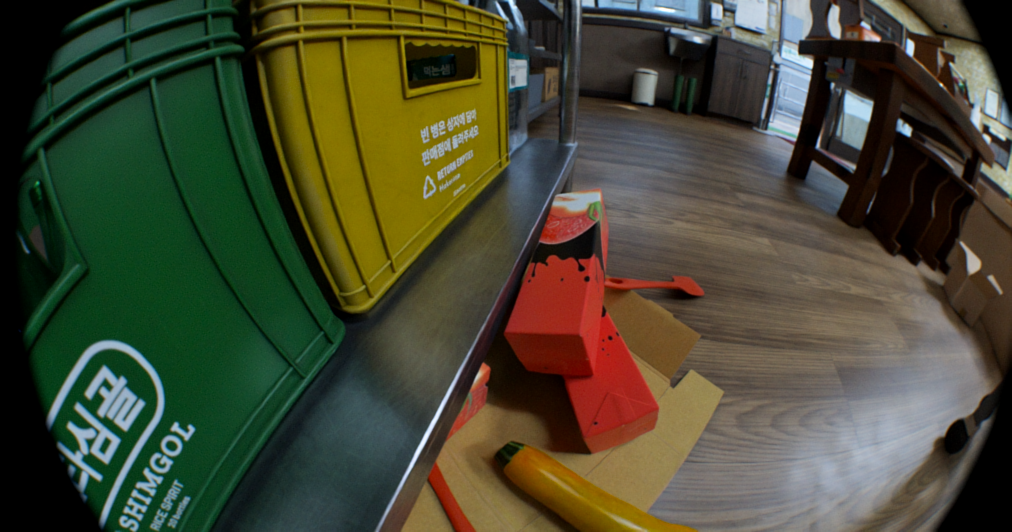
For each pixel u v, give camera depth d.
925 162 0.300
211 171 0.079
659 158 1.060
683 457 0.220
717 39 1.864
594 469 0.217
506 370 0.316
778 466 0.188
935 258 0.375
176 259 0.067
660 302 0.429
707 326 0.380
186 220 0.070
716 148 1.309
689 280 0.458
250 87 0.106
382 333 0.195
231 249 0.095
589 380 0.237
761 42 1.885
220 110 0.075
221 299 0.090
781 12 1.581
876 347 0.264
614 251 0.544
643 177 0.874
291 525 0.075
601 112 1.978
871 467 0.115
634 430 0.209
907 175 0.403
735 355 0.331
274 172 0.138
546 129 1.413
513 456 0.200
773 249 0.542
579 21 0.444
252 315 0.106
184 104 0.057
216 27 0.056
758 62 1.808
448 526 0.161
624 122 1.680
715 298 0.428
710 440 0.240
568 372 0.243
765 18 1.705
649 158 1.051
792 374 0.284
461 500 0.184
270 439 0.113
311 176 0.138
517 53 0.454
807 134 0.917
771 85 2.091
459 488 0.194
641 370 0.322
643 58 2.476
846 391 0.228
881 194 0.564
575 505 0.163
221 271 0.088
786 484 0.166
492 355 0.333
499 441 0.240
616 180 0.844
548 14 1.240
